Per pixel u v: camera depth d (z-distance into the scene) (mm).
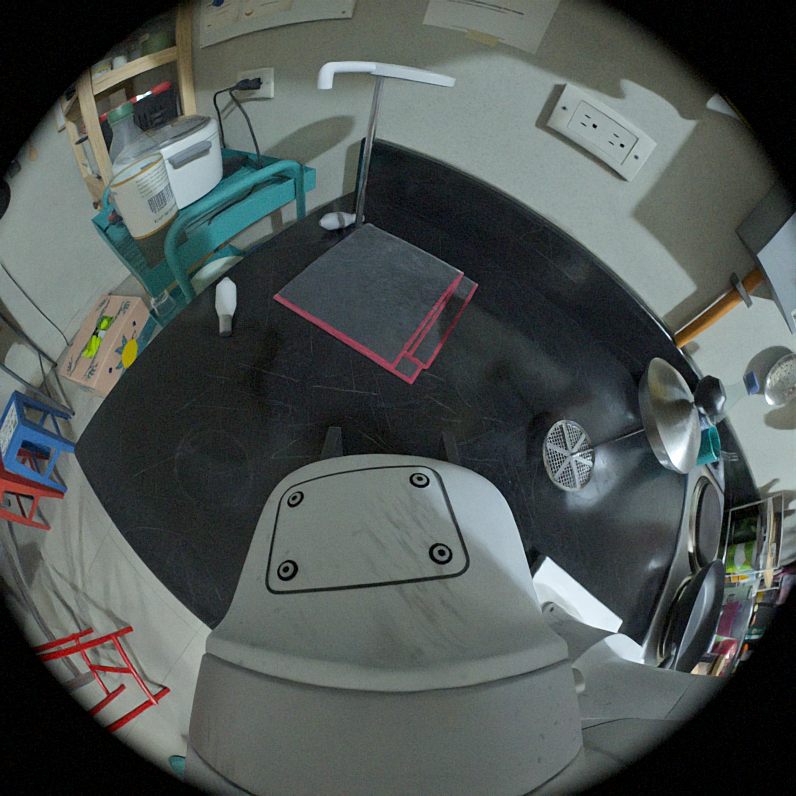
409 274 332
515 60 141
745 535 239
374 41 173
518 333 339
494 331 331
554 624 181
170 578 163
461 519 55
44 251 506
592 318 353
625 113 123
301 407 253
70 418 808
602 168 200
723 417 259
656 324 281
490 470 261
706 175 102
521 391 304
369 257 333
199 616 156
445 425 271
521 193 296
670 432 124
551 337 350
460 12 100
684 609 167
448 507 57
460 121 251
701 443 265
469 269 370
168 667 512
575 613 195
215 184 379
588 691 86
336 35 169
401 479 62
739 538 256
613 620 191
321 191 468
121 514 171
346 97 274
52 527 557
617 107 123
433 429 268
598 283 307
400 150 314
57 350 869
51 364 848
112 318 925
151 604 639
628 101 107
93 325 820
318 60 217
